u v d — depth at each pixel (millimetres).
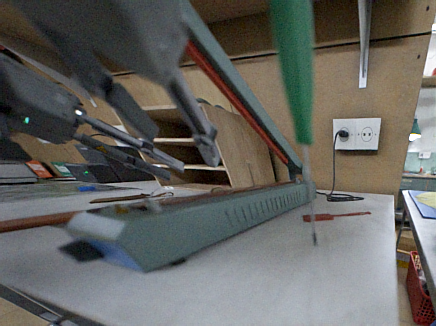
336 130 543
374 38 432
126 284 149
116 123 800
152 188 606
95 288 144
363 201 509
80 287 144
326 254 209
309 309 130
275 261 191
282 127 612
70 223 146
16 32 567
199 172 730
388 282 163
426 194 953
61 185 605
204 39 180
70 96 247
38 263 174
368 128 517
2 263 172
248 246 222
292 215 355
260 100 582
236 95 235
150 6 90
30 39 599
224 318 121
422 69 440
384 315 127
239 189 266
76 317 437
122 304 129
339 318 123
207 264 181
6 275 155
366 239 254
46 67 655
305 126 114
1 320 936
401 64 445
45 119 237
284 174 716
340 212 388
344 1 411
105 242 136
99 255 149
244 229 250
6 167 566
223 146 476
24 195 447
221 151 473
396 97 484
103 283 150
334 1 415
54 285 146
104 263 177
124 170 714
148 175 787
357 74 479
